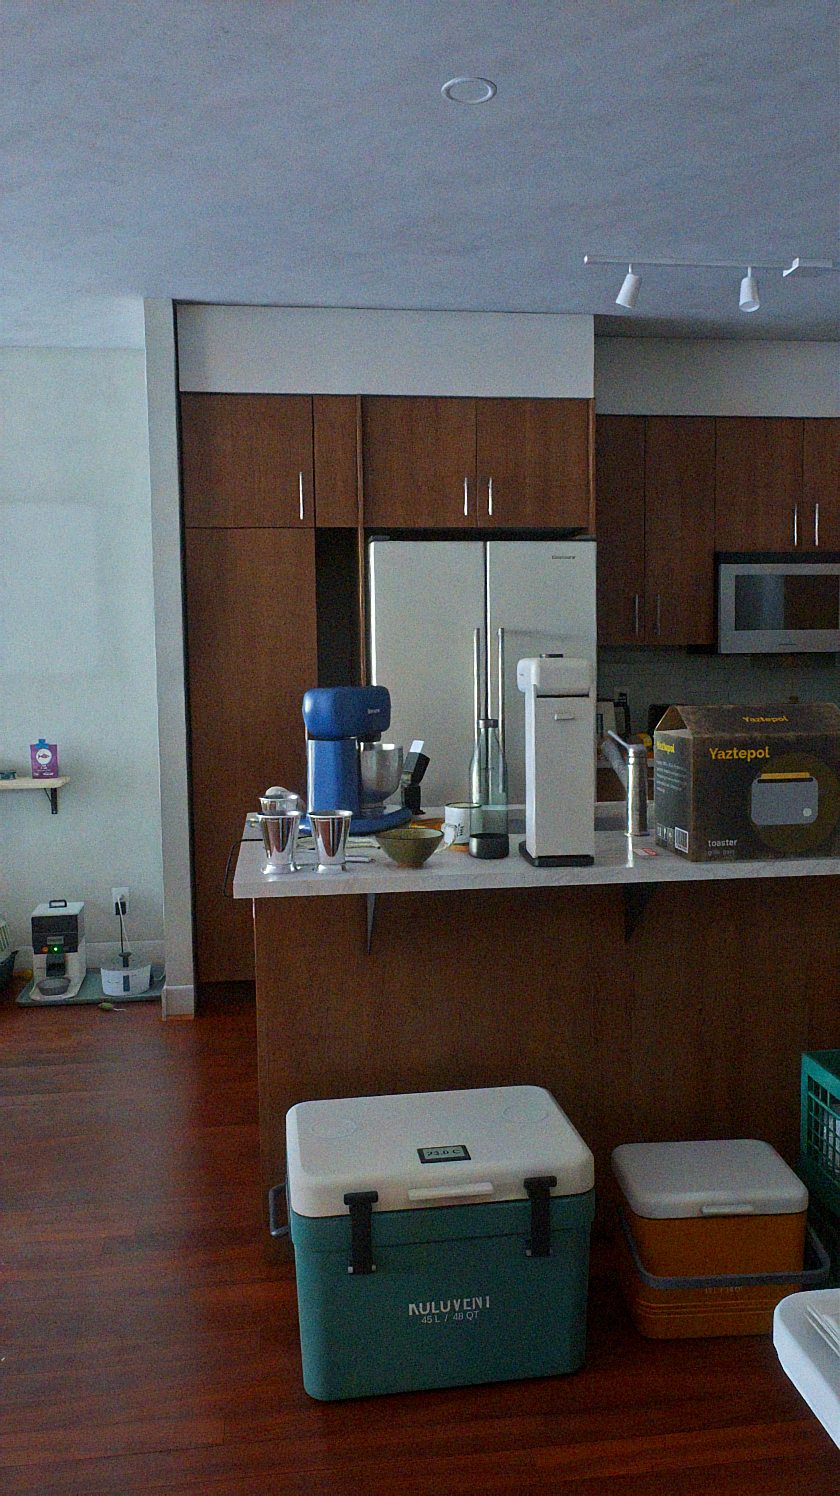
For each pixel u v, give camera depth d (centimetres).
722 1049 260.7
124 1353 219.6
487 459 427.5
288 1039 247.6
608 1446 192.2
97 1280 245.3
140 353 467.6
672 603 471.0
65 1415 201.9
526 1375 208.0
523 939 252.6
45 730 474.9
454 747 416.8
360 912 247.4
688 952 257.8
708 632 474.0
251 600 420.5
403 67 244.1
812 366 468.4
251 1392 207.5
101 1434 196.8
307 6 220.5
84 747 477.5
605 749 282.4
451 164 293.2
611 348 457.2
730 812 229.8
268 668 423.3
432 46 235.8
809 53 240.5
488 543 412.5
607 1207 260.3
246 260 363.0
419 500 425.5
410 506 425.2
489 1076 254.1
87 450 468.0
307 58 239.9
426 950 249.9
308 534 421.3
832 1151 230.9
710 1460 188.6
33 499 466.9
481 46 236.0
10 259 359.3
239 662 421.8
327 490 420.8
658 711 476.2
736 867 227.9
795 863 229.4
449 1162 204.1
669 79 250.8
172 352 402.2
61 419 465.7
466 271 376.4
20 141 276.8
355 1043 249.6
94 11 221.3
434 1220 201.2
